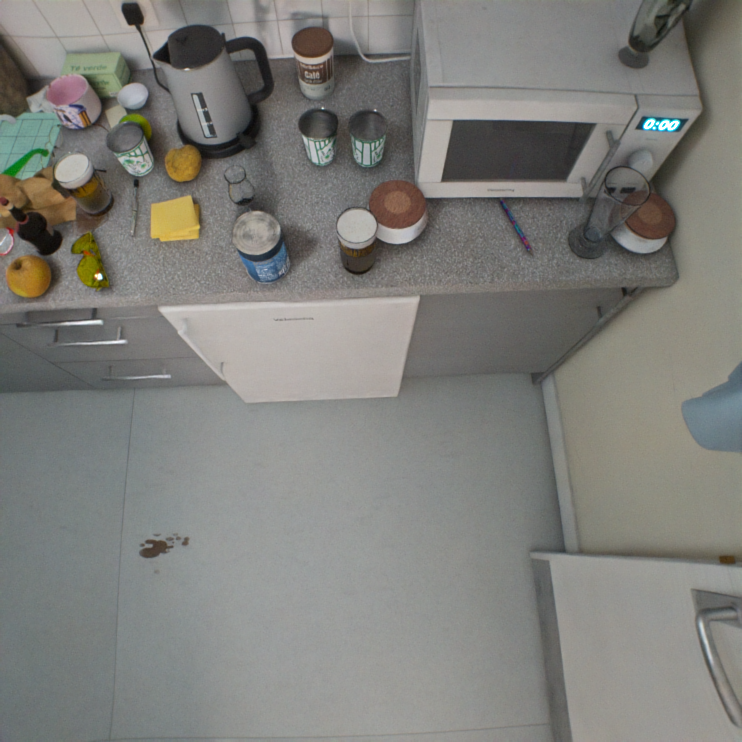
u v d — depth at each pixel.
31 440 1.843
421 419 1.845
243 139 1.071
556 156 0.941
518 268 1.013
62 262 1.034
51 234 1.010
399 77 1.171
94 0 1.031
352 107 1.144
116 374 1.593
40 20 1.070
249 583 1.685
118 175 1.099
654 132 0.857
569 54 0.839
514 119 0.845
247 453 1.818
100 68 1.104
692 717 0.839
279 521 1.745
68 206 1.074
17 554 1.717
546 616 1.545
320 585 1.680
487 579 1.678
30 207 1.076
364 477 1.785
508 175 0.995
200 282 1.014
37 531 1.742
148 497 1.776
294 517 1.748
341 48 1.182
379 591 1.672
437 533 1.725
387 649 1.618
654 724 0.949
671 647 0.872
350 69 1.181
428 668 1.597
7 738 1.555
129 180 1.094
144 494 1.779
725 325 0.902
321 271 1.018
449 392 1.875
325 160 1.073
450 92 0.814
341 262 1.024
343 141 1.115
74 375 1.587
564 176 0.995
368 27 1.129
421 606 1.656
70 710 1.567
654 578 0.926
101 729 1.550
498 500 1.755
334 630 1.638
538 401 1.860
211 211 1.065
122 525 1.747
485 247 1.029
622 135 0.873
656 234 0.952
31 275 0.957
